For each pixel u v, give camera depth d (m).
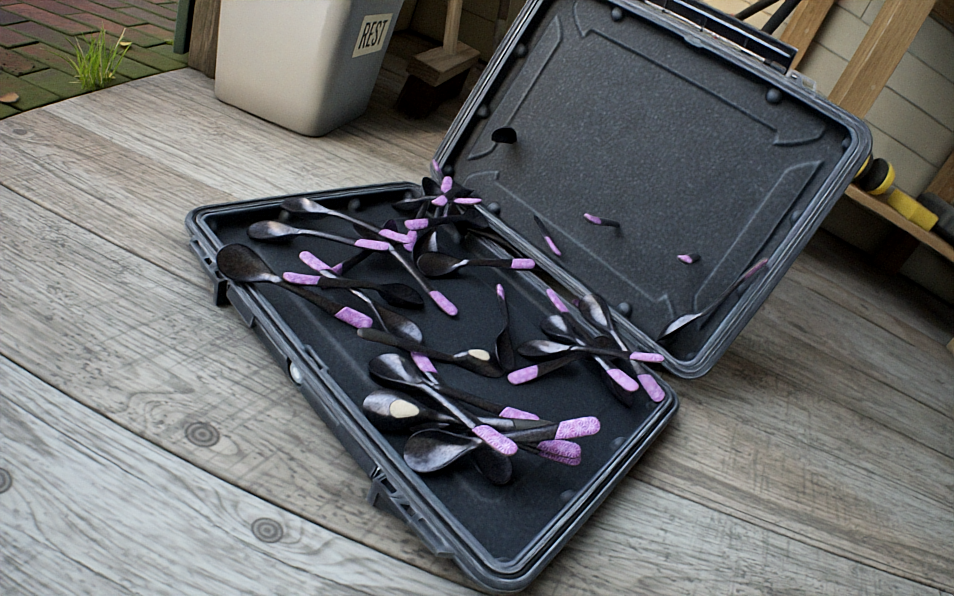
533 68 0.631
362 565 0.296
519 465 0.391
